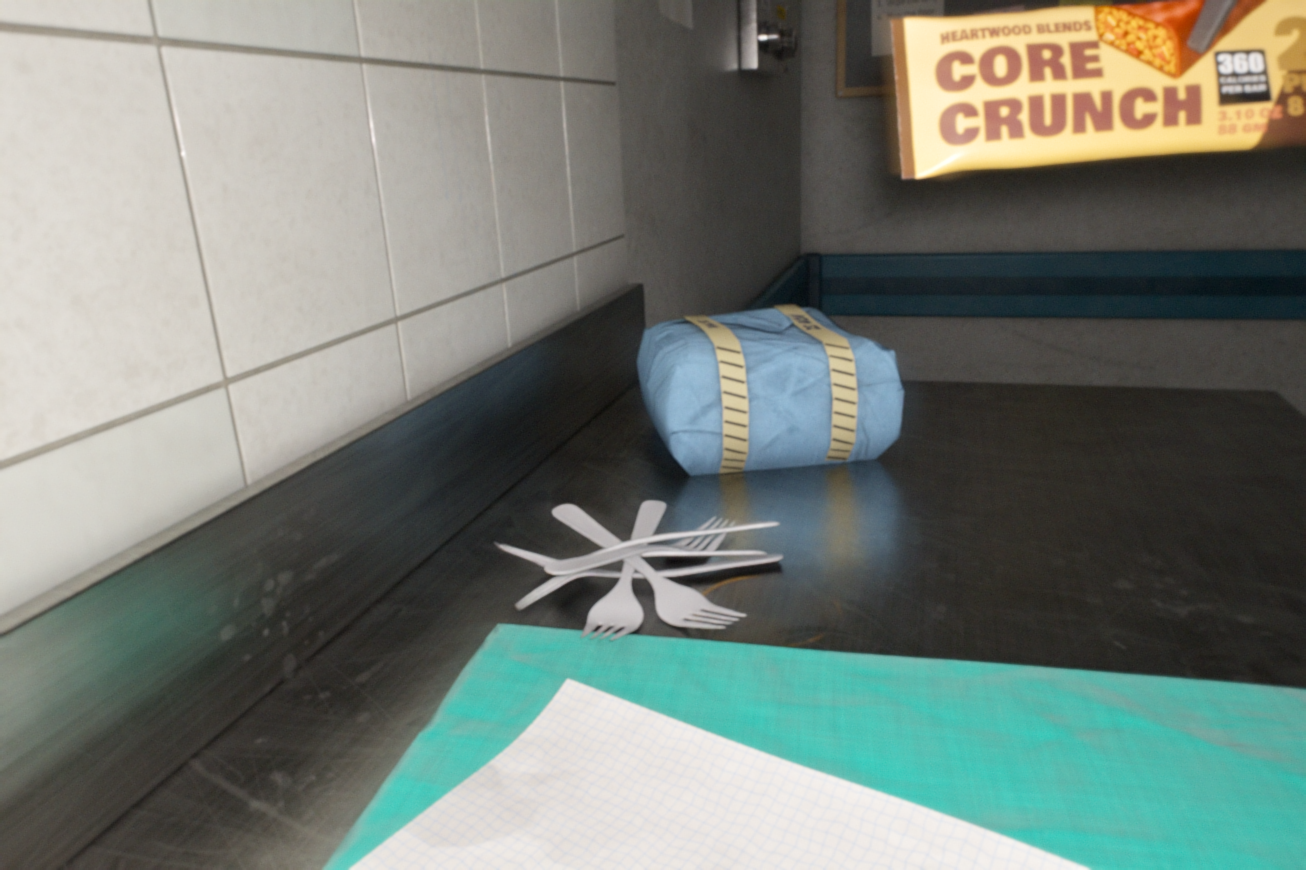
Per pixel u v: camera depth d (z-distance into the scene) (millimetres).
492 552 604
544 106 773
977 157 338
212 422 435
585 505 672
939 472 700
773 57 1616
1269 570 530
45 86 347
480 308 683
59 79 352
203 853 357
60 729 348
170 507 414
